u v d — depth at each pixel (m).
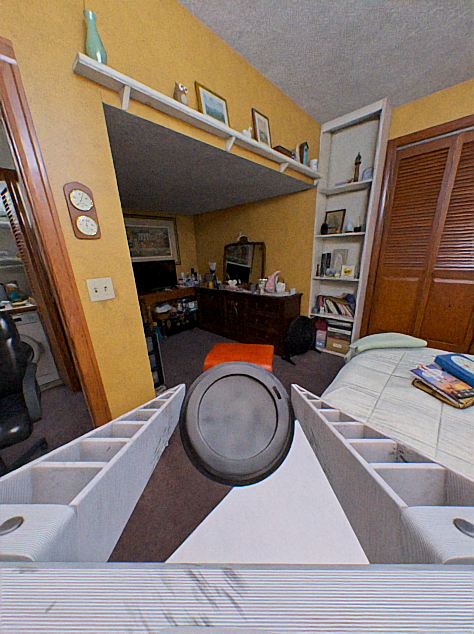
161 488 1.334
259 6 1.185
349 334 2.710
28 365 1.465
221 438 0.145
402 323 2.540
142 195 2.611
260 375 0.166
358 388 1.213
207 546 0.399
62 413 2.011
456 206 2.032
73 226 0.997
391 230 2.397
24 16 0.797
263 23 1.275
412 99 2.002
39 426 1.866
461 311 2.178
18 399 1.360
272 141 1.860
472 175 1.919
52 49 0.861
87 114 0.972
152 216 3.571
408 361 1.465
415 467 0.074
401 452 0.088
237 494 0.483
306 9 1.210
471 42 1.451
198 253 4.315
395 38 1.401
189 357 2.985
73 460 0.088
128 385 1.341
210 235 3.953
